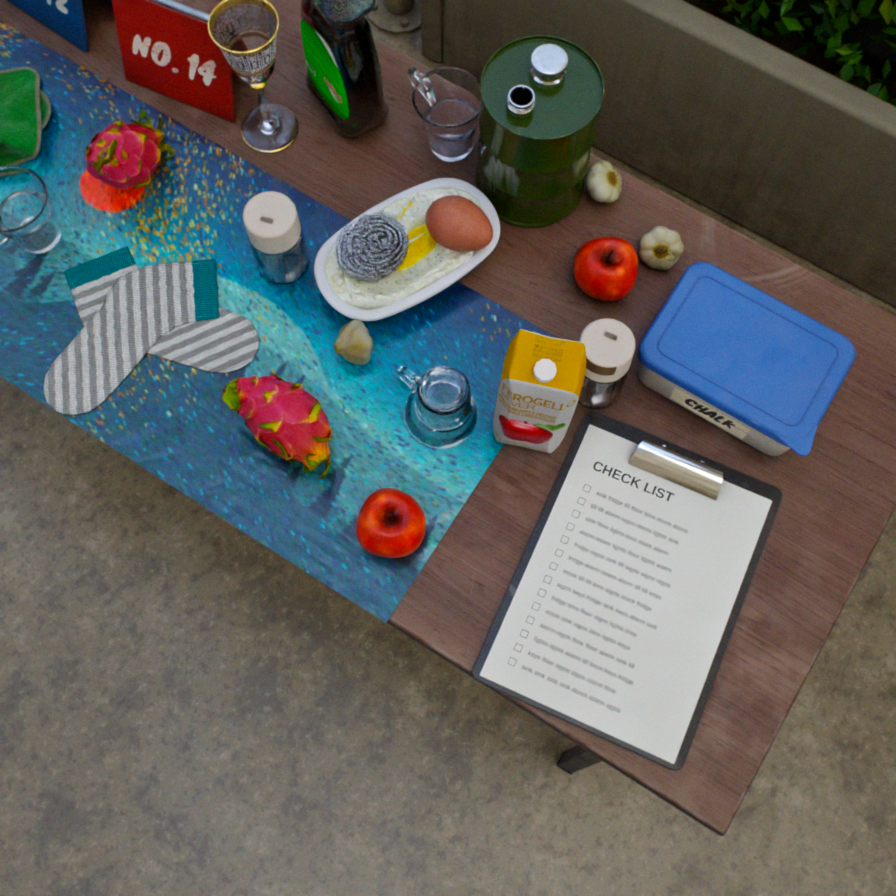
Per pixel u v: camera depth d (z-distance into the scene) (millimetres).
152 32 1300
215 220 1321
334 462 1223
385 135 1361
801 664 1155
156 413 1241
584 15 1863
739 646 1160
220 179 1339
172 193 1332
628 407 1247
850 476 1221
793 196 1952
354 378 1256
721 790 1113
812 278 1300
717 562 1185
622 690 1141
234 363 1257
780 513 1207
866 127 1716
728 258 1308
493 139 1194
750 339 1187
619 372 1157
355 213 1326
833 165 1829
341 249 1237
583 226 1321
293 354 1265
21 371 1257
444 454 1227
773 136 1851
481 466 1222
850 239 1962
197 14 1253
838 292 1294
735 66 1765
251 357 1260
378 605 1172
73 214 1323
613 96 1999
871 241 1935
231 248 1309
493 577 1183
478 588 1179
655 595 1173
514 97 1166
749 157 1930
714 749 1126
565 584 1176
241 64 1202
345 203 1330
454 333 1274
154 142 1302
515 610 1167
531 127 1158
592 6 1834
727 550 1189
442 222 1226
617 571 1181
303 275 1298
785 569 1187
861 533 1200
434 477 1218
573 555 1187
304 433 1169
